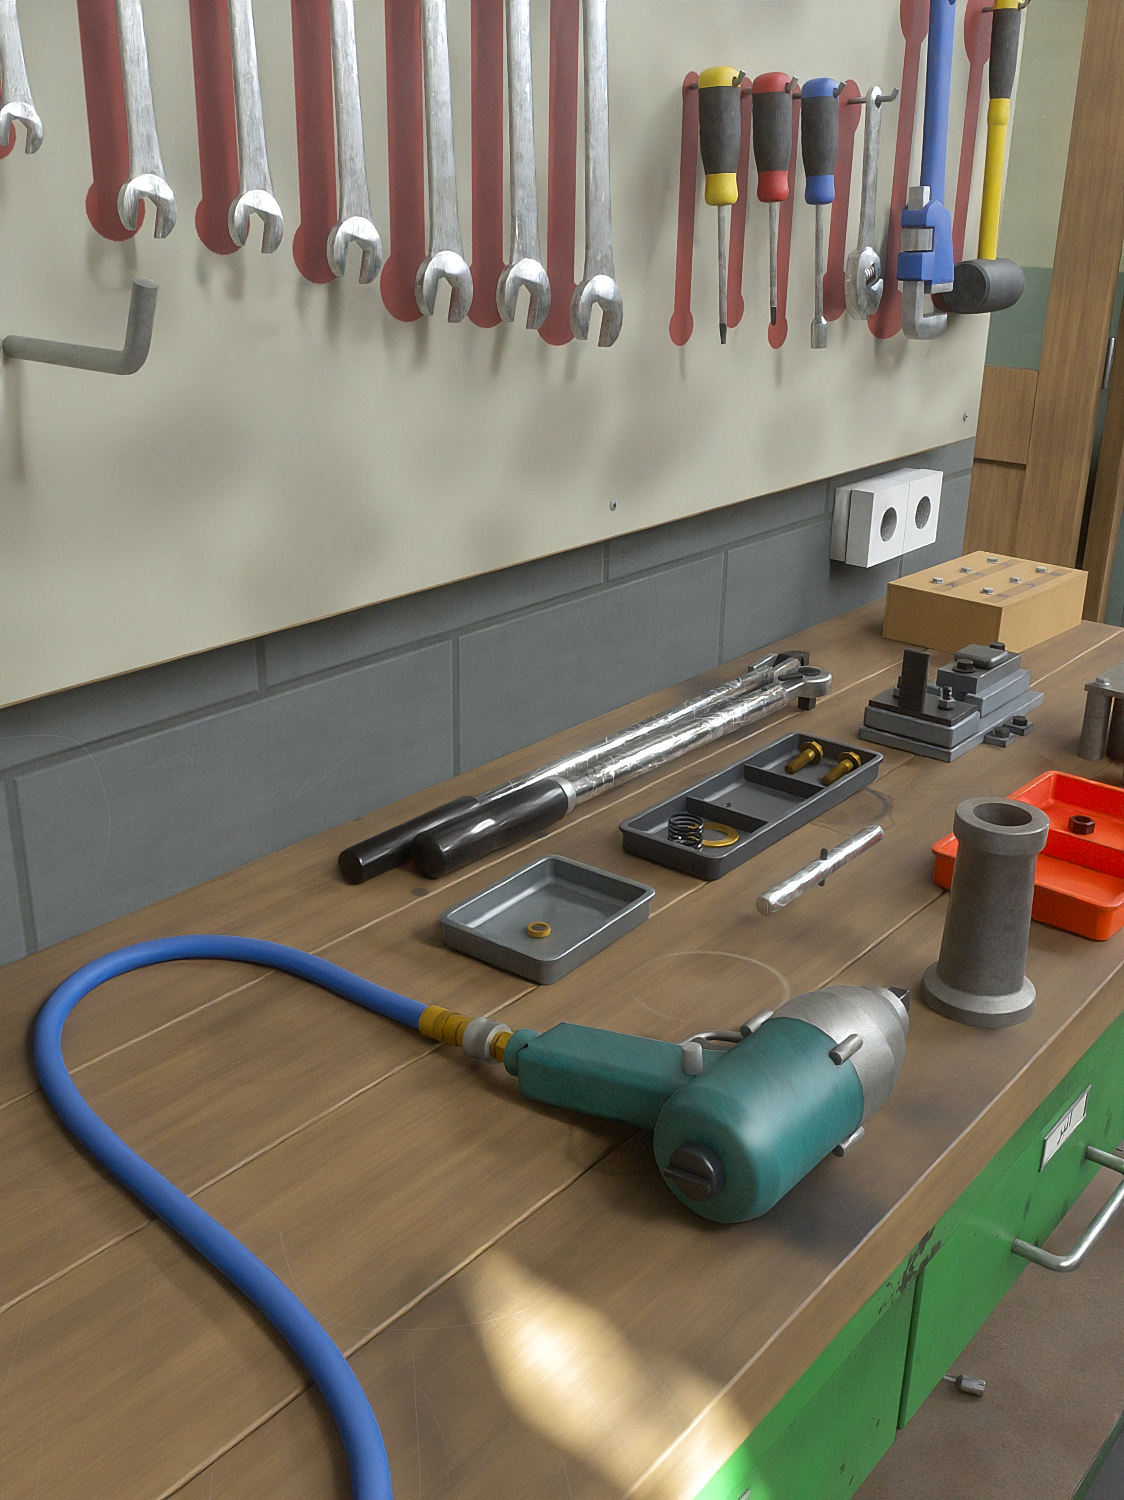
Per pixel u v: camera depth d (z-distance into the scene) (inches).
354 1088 31.76
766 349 53.97
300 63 34.98
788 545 62.26
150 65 31.95
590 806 46.10
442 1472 22.46
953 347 66.00
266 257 35.58
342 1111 30.98
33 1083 31.71
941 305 64.07
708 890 40.86
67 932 38.00
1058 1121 38.60
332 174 36.52
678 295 48.95
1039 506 107.41
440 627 46.36
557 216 43.35
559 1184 28.89
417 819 42.36
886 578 70.37
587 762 47.97
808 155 51.04
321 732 43.39
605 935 37.36
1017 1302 62.43
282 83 34.72
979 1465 54.48
